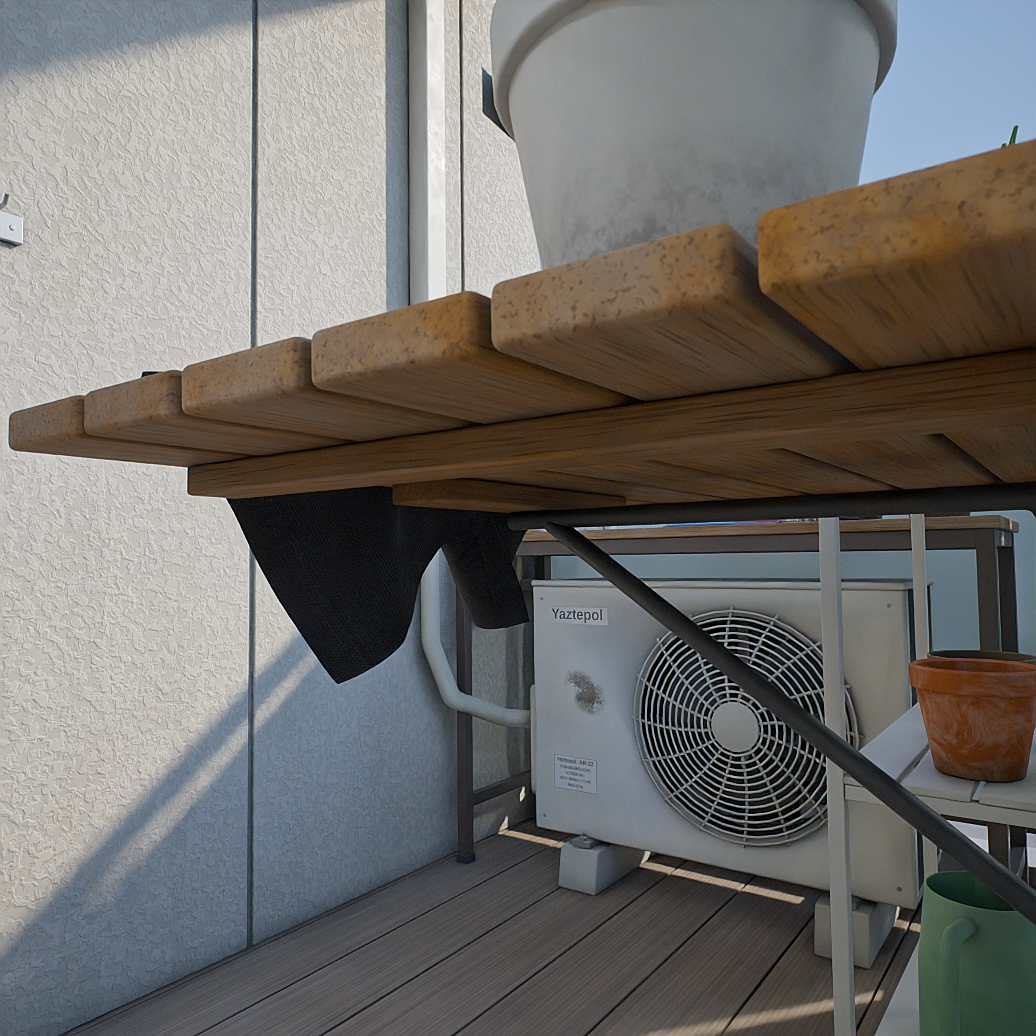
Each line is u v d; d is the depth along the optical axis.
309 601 0.446
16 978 1.119
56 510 1.187
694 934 1.466
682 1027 1.166
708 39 0.202
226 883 1.390
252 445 0.311
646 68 0.206
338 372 0.205
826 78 0.210
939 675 0.749
